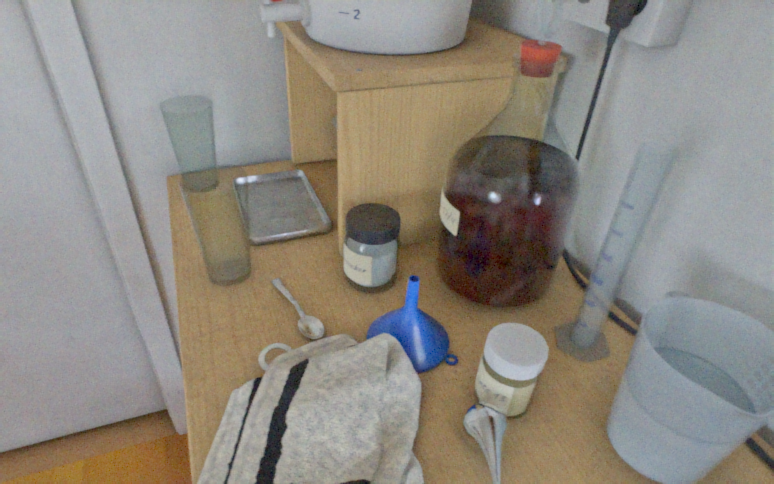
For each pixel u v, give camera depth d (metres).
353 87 0.591
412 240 0.772
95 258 1.076
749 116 0.492
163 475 1.270
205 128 0.921
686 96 0.550
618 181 0.662
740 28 0.486
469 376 0.572
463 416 0.491
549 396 0.552
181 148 0.926
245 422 0.500
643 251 0.645
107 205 0.927
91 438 1.341
